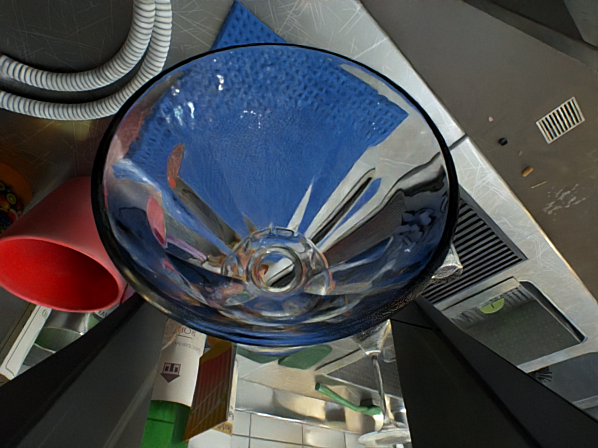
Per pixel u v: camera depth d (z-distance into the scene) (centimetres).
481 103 123.1
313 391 77.0
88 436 5.7
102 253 26.1
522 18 33.2
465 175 33.4
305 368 64.6
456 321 80.0
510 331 75.5
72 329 36.3
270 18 22.8
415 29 104.3
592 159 143.8
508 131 132.1
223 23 22.4
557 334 69.3
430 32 105.0
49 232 24.0
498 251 41.2
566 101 123.7
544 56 111.5
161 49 22.7
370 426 88.6
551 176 149.8
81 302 31.0
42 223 24.5
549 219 170.4
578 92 121.3
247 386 69.6
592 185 154.8
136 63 24.4
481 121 128.5
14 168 30.3
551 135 137.0
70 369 5.5
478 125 129.7
